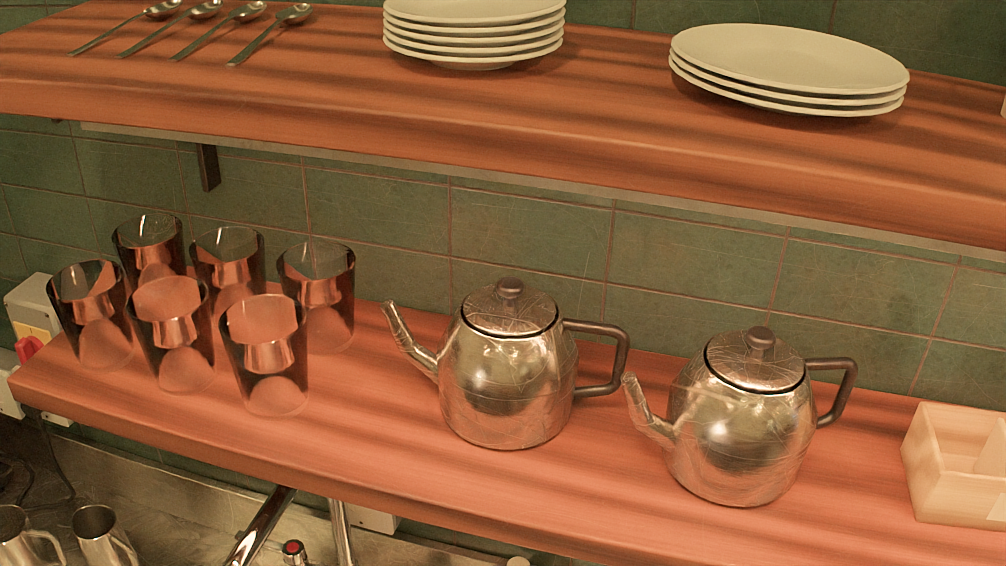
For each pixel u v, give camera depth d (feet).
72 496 3.549
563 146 1.312
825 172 1.209
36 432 3.663
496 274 2.442
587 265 2.336
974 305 2.047
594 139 1.293
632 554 1.780
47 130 2.666
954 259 1.999
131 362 2.289
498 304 1.992
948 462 1.965
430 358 2.098
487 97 1.444
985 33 1.690
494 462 1.997
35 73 1.604
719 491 1.844
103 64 1.642
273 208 2.552
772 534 1.797
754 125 1.367
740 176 1.252
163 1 2.197
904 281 2.076
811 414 1.807
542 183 1.395
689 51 1.476
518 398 1.918
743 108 1.443
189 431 2.048
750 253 2.169
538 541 1.844
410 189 2.370
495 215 2.335
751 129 1.348
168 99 1.484
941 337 2.126
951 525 1.793
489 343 1.906
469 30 1.450
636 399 1.813
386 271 2.555
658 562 1.772
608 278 2.339
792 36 1.639
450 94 1.454
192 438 2.030
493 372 1.911
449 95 1.449
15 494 3.657
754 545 1.769
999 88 1.701
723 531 1.807
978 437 1.941
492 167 1.369
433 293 2.548
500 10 1.637
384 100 1.420
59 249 2.971
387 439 2.057
